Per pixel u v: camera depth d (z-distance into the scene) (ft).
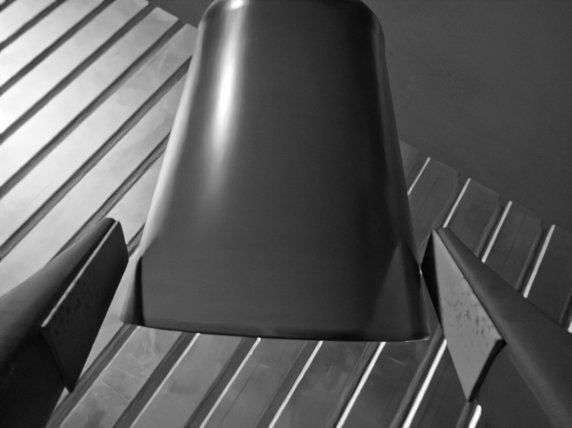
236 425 0.953
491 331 0.226
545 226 1.850
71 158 1.202
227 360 1.008
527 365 0.205
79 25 1.417
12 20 1.395
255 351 1.019
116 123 1.257
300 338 0.242
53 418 0.954
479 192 1.230
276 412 1.004
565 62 1.259
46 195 1.152
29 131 1.230
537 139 1.526
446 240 0.302
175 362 1.037
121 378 0.979
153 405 0.961
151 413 0.954
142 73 1.337
